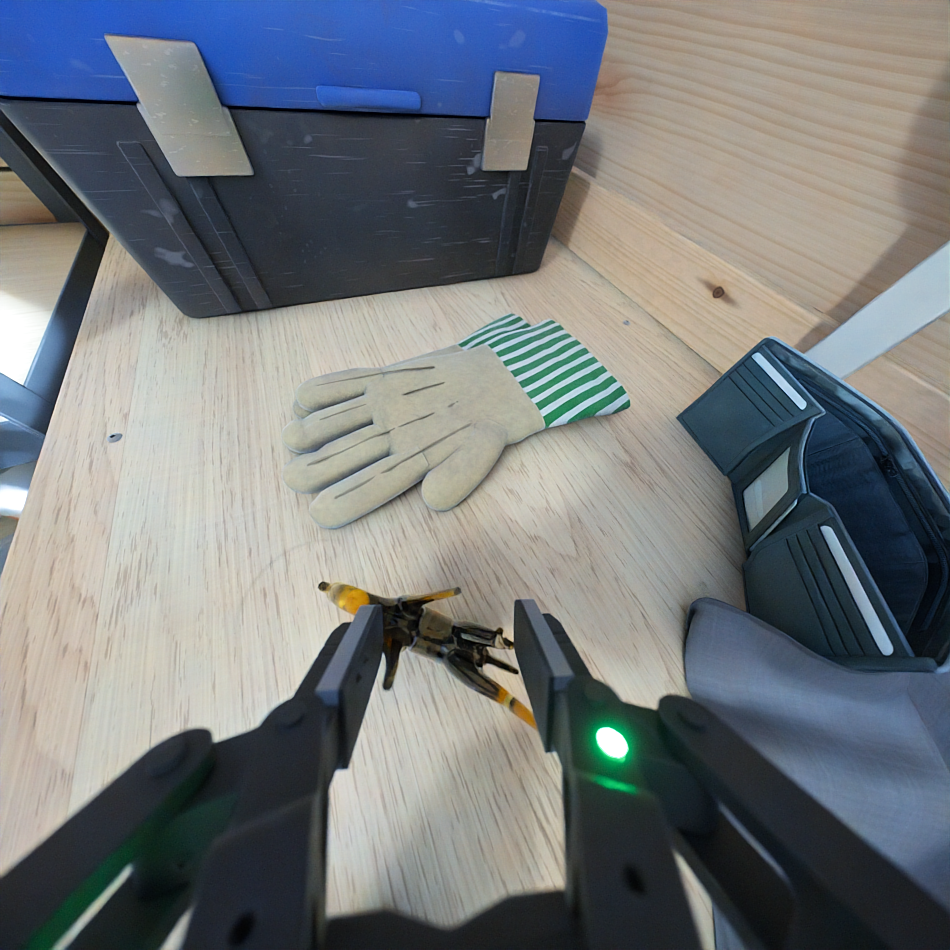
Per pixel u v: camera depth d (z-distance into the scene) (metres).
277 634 0.142
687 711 0.059
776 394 0.178
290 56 0.170
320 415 0.185
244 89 0.172
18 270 0.301
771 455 0.181
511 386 0.214
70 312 0.289
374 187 0.231
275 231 0.229
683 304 0.297
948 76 0.160
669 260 0.296
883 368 0.199
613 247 0.346
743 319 0.258
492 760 0.126
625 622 0.160
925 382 0.187
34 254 0.318
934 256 0.149
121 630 0.138
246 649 0.138
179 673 0.131
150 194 0.187
